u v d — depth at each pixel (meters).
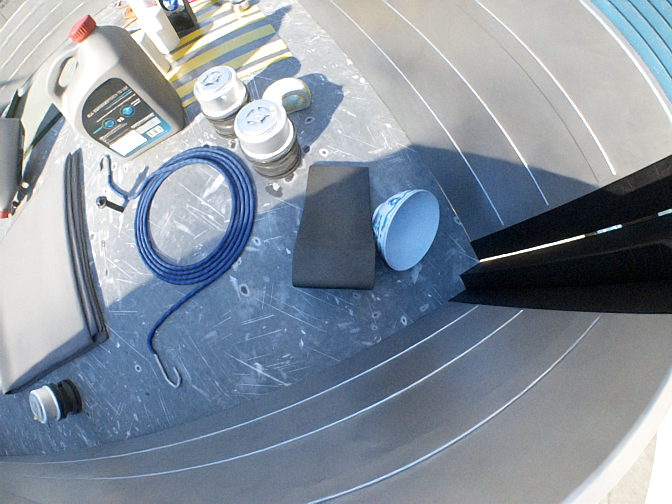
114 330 0.384
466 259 0.414
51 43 0.500
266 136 0.320
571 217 0.196
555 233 0.226
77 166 0.432
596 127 0.132
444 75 0.269
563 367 0.106
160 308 0.394
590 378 0.083
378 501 0.088
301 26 0.496
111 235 0.413
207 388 0.374
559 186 0.198
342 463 0.131
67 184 0.406
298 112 0.452
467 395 0.142
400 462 0.109
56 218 0.387
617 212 0.142
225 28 0.497
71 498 0.102
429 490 0.082
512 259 0.297
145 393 0.367
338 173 0.415
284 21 0.500
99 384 0.363
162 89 0.349
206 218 0.419
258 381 0.379
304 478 0.127
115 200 0.424
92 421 0.345
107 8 0.576
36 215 0.397
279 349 0.388
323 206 0.382
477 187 0.327
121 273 0.401
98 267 0.402
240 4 0.480
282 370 0.383
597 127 0.131
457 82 0.254
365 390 0.233
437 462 0.098
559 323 0.147
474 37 0.193
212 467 0.173
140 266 0.404
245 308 0.397
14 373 0.314
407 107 0.389
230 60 0.476
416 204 0.391
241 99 0.375
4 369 0.298
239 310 0.397
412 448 0.116
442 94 0.294
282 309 0.398
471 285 0.381
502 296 0.271
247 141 0.321
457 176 0.363
